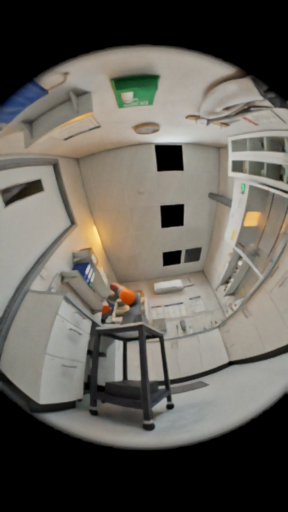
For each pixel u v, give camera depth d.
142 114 0.598
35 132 0.273
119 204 2.261
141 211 2.385
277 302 0.567
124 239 2.755
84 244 1.901
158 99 0.378
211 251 2.951
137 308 1.024
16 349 0.236
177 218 2.509
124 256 3.057
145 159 1.774
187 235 2.802
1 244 0.470
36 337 0.359
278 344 0.368
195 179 2.016
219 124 0.607
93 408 0.205
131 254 3.070
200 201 2.297
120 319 2.344
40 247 0.955
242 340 0.943
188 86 0.202
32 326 0.410
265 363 0.366
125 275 3.496
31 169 0.705
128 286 3.516
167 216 2.470
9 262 0.541
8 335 0.283
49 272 0.993
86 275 1.385
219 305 2.518
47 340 0.366
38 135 0.296
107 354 1.106
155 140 1.436
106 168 1.811
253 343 0.725
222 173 1.799
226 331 1.378
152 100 0.384
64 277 1.220
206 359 1.210
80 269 1.418
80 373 0.440
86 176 1.845
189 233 2.771
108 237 2.689
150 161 1.801
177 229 2.688
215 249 2.728
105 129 0.788
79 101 0.234
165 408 0.315
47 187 1.032
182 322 2.298
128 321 0.858
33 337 0.352
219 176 1.929
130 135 1.109
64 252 1.321
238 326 1.109
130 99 0.316
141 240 2.804
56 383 0.221
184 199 2.270
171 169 1.891
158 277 3.650
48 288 0.924
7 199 1.546
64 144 0.801
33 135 0.280
